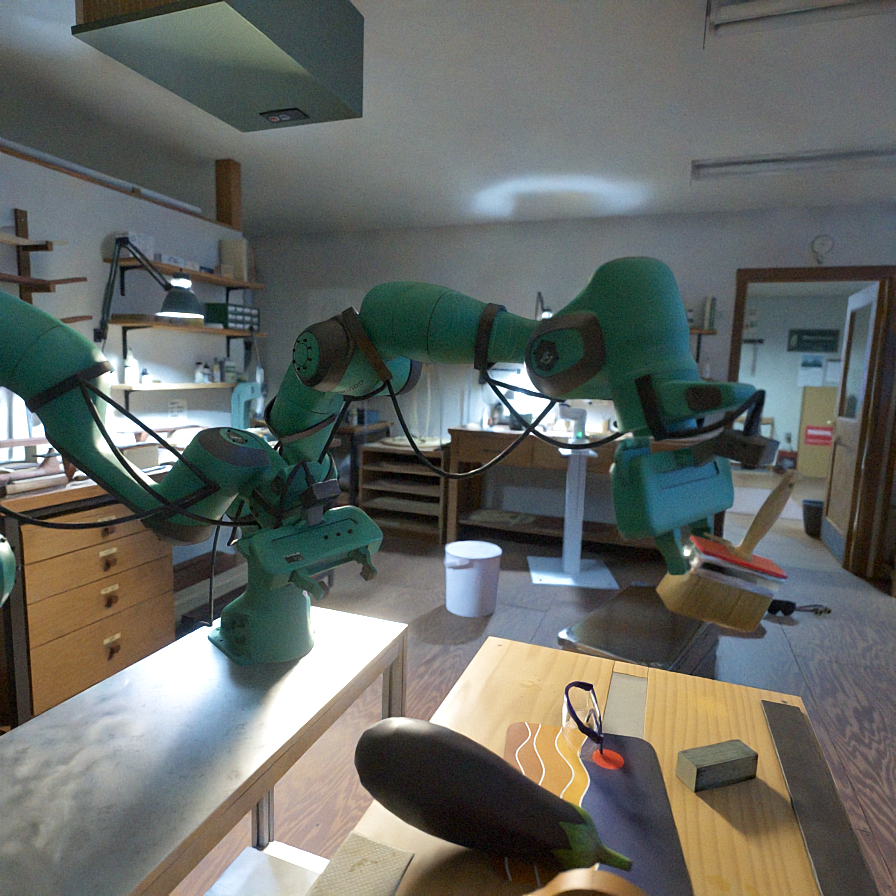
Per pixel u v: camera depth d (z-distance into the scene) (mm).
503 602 3426
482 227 4777
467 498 4996
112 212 2759
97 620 2114
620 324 588
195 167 3634
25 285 2399
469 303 791
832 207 3941
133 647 2271
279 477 832
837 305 8206
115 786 773
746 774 785
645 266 584
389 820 696
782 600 3377
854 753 2143
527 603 3424
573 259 4559
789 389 8526
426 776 625
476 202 4180
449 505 4439
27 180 2393
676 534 565
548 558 4226
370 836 671
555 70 2316
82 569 2042
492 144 3097
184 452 823
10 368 729
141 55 1523
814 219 3984
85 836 691
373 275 5160
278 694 1001
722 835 691
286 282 5475
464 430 4277
